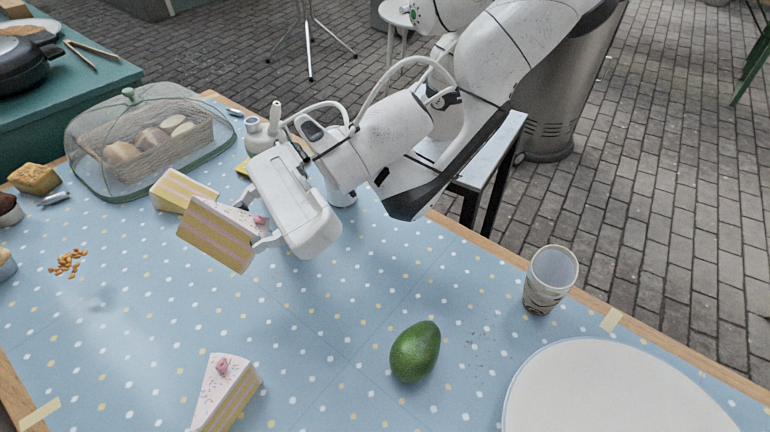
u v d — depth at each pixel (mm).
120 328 642
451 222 804
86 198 853
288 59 2984
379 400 565
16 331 639
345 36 3277
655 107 2511
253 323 648
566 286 569
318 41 3209
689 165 2115
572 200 1925
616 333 635
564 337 631
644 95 2615
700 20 3512
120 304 673
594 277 1613
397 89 2679
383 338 630
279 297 682
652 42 3191
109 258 741
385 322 649
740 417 549
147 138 916
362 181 566
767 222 1823
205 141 918
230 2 3837
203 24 3457
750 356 1383
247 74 2821
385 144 545
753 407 558
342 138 539
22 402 563
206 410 486
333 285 699
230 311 663
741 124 2378
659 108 2503
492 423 543
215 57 3016
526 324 647
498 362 603
